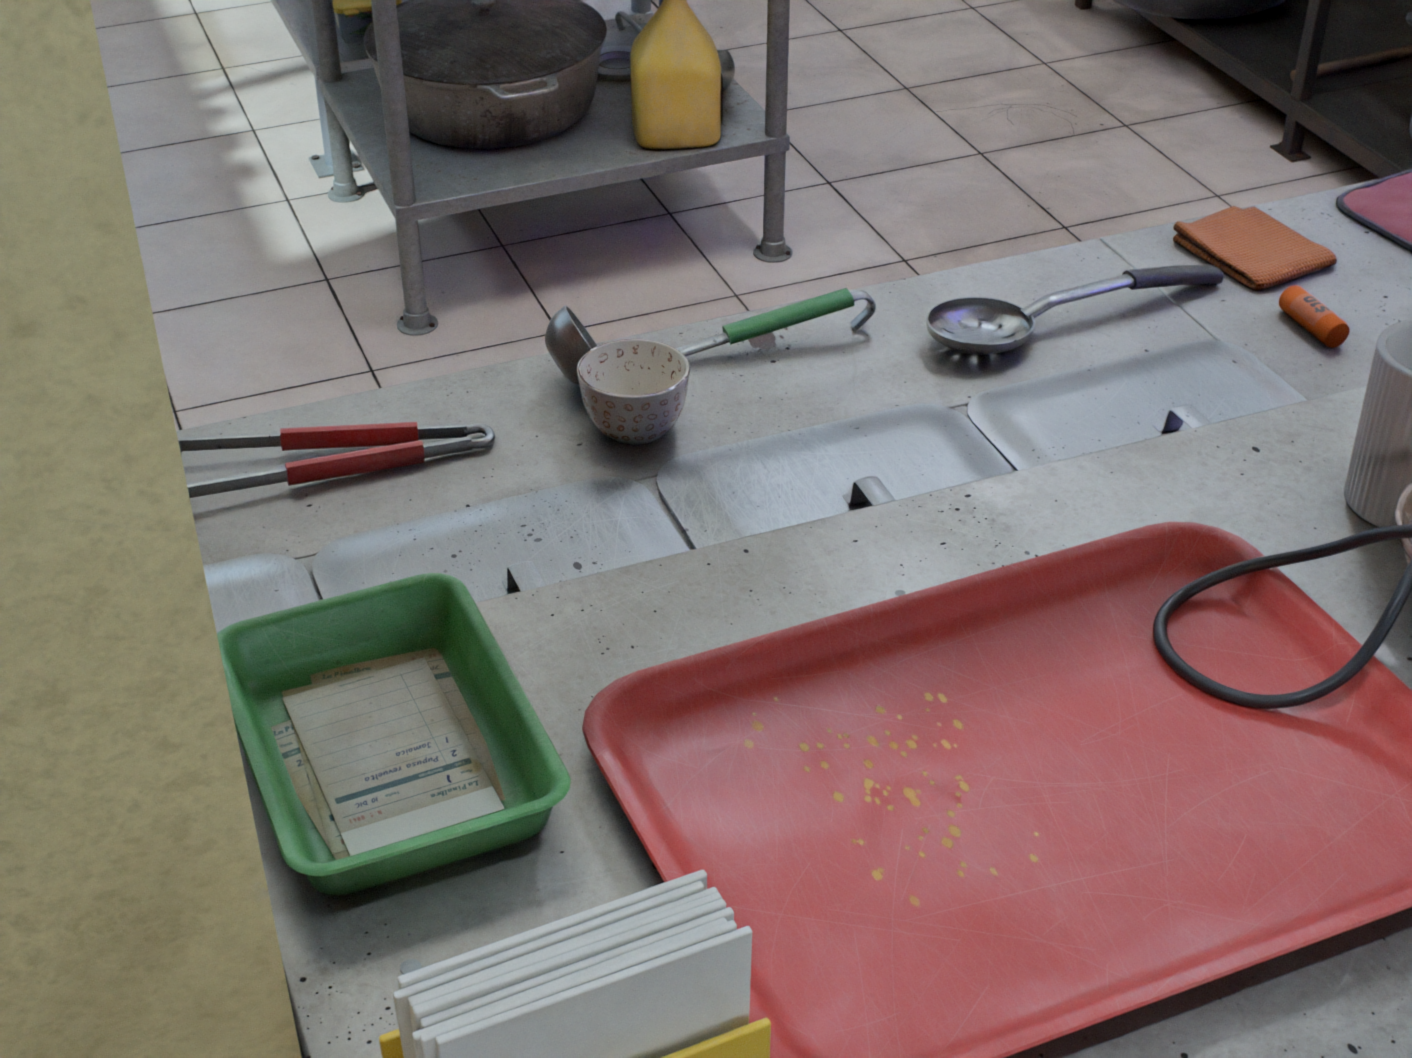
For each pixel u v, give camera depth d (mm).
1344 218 1860
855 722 1017
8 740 649
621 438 1567
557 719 1026
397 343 3379
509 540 1464
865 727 1014
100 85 534
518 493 1529
